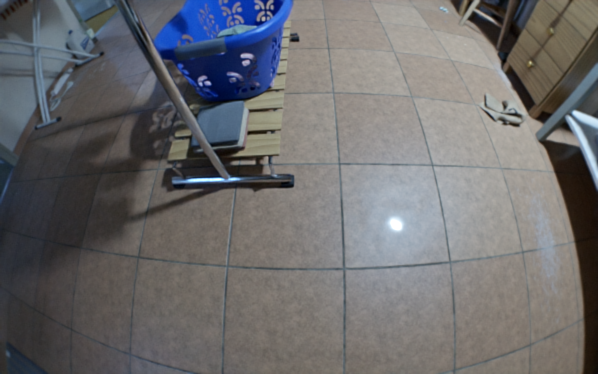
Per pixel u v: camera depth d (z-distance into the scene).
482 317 0.551
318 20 1.175
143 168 0.826
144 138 0.889
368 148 0.800
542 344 0.469
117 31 1.490
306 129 0.844
